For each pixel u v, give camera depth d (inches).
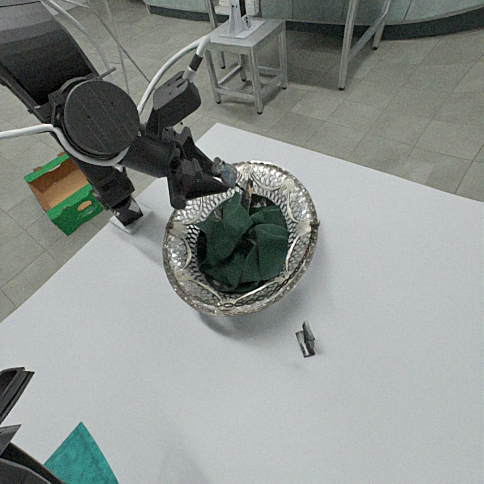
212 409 18.23
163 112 11.99
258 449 16.63
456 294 19.62
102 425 18.75
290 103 85.12
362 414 16.73
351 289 21.12
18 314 24.82
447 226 22.65
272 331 20.35
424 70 83.09
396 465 15.42
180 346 20.87
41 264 65.82
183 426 17.94
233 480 16.05
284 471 15.89
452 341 18.08
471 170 60.33
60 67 10.91
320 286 21.64
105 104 9.91
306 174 28.46
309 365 18.73
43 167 77.19
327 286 21.55
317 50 101.20
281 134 77.67
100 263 26.48
